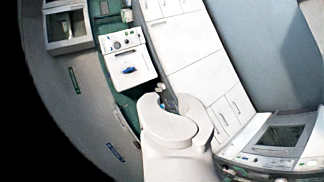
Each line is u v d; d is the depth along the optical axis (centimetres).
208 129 10.2
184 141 8.2
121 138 87.1
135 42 113.6
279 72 145.7
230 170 79.5
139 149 91.6
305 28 125.5
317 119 92.5
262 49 156.0
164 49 128.2
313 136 74.6
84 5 109.2
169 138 8.0
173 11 154.1
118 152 70.0
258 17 154.8
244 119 142.6
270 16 146.2
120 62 96.2
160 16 141.0
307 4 40.3
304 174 37.8
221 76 154.9
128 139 92.1
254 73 166.0
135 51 109.6
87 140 49.0
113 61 92.4
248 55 168.4
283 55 141.5
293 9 130.9
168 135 8.4
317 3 38.5
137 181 45.9
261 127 123.1
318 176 30.3
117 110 96.6
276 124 117.3
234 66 183.0
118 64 94.2
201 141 8.4
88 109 80.4
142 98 14.0
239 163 75.7
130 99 123.4
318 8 38.4
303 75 129.2
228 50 186.7
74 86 81.7
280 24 140.5
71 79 82.7
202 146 7.9
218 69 157.1
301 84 130.8
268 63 153.1
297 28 130.2
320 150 54.7
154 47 122.5
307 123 95.2
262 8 150.7
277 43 144.5
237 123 134.5
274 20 144.0
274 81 150.3
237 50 177.6
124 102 116.6
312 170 37.4
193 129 9.9
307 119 100.6
